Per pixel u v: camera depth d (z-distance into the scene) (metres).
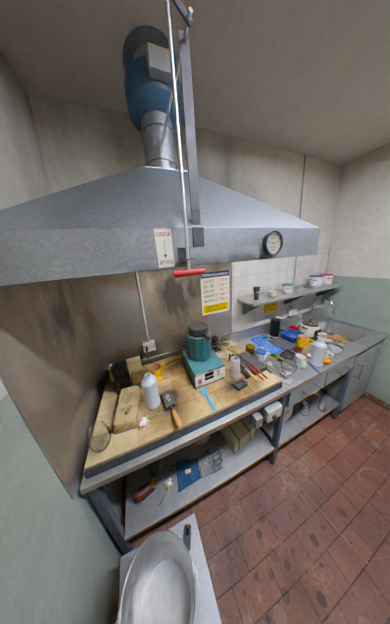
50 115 0.727
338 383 1.389
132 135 0.868
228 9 0.477
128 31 0.514
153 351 1.246
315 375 1.015
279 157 1.246
